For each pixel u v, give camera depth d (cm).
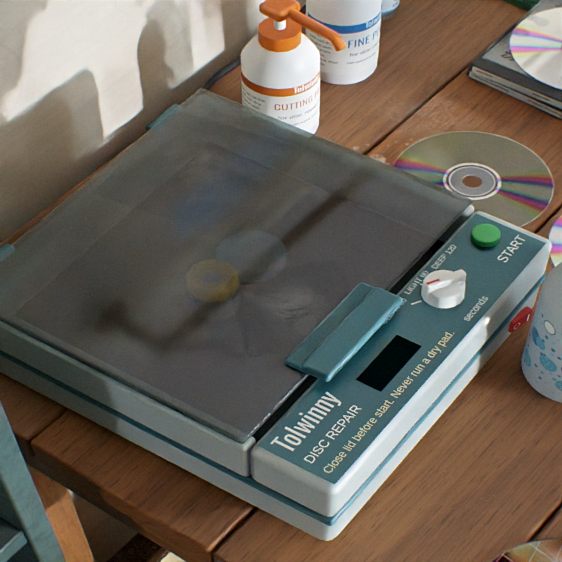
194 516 85.6
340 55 107.1
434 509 85.8
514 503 86.0
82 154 105.1
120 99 104.7
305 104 102.1
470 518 85.4
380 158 105.1
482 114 108.2
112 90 103.1
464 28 114.9
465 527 85.0
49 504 116.5
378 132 107.0
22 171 100.0
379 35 108.3
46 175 102.9
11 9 87.8
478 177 103.8
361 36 105.6
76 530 124.6
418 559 83.6
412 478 87.3
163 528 85.9
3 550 78.3
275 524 85.2
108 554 160.3
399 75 111.1
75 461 88.2
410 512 85.7
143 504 86.1
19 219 103.5
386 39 114.0
